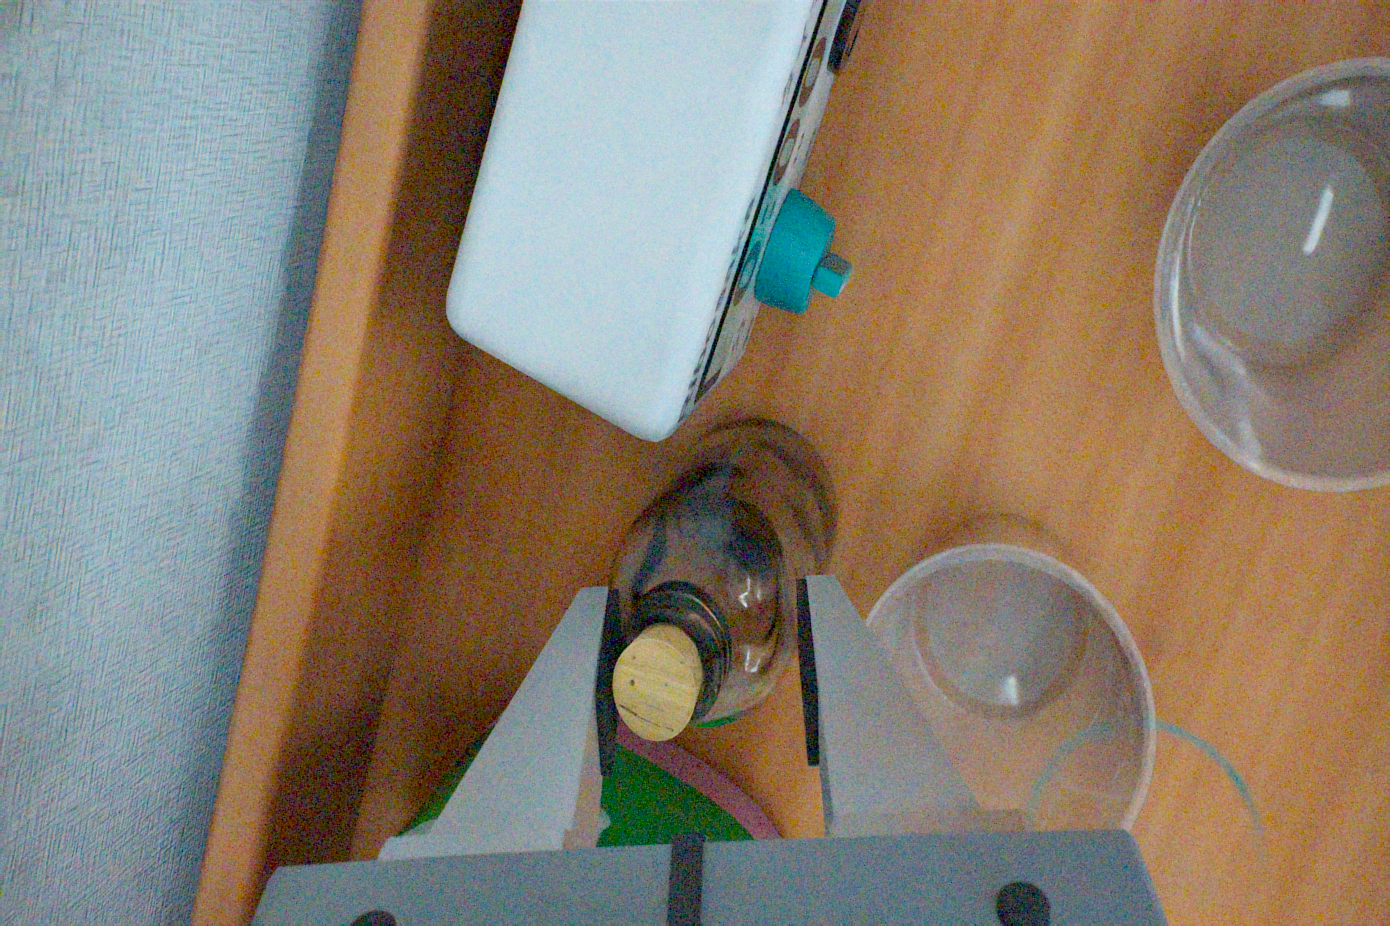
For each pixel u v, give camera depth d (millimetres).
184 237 259
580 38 250
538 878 178
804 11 243
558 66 252
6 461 230
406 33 273
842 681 235
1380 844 319
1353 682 314
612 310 258
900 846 179
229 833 318
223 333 282
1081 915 168
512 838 200
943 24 307
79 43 217
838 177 318
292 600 303
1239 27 294
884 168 316
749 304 303
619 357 260
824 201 320
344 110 281
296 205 296
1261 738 320
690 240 252
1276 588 313
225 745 342
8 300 219
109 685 281
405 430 325
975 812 199
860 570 335
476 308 264
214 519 302
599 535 349
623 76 250
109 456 257
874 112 314
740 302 284
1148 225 305
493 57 311
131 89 232
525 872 179
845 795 209
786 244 295
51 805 275
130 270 246
